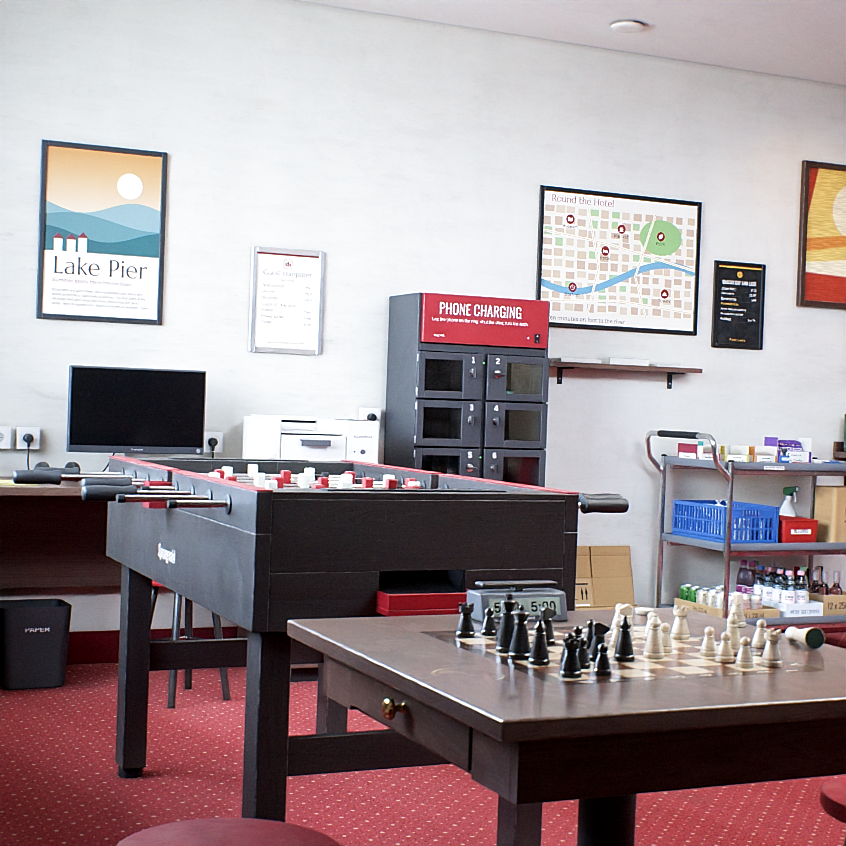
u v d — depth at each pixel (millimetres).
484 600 2506
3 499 5585
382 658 2126
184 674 5664
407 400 6094
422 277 6376
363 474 4300
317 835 2140
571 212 6668
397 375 6198
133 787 4024
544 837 3694
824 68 6948
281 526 2943
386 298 6309
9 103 5632
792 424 7231
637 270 6824
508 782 1829
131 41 5820
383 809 3895
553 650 2247
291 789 4061
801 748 1988
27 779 4067
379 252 6289
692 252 6948
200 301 5968
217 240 5990
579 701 1866
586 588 6693
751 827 3849
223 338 6013
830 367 7319
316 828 3702
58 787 3997
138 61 5834
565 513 3216
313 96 6144
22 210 5664
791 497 6961
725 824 3869
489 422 6144
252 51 6028
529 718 1757
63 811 3772
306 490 3013
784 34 6352
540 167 6602
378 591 3024
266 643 2990
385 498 3036
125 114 5819
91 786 4019
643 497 6883
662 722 1834
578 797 1844
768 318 7152
